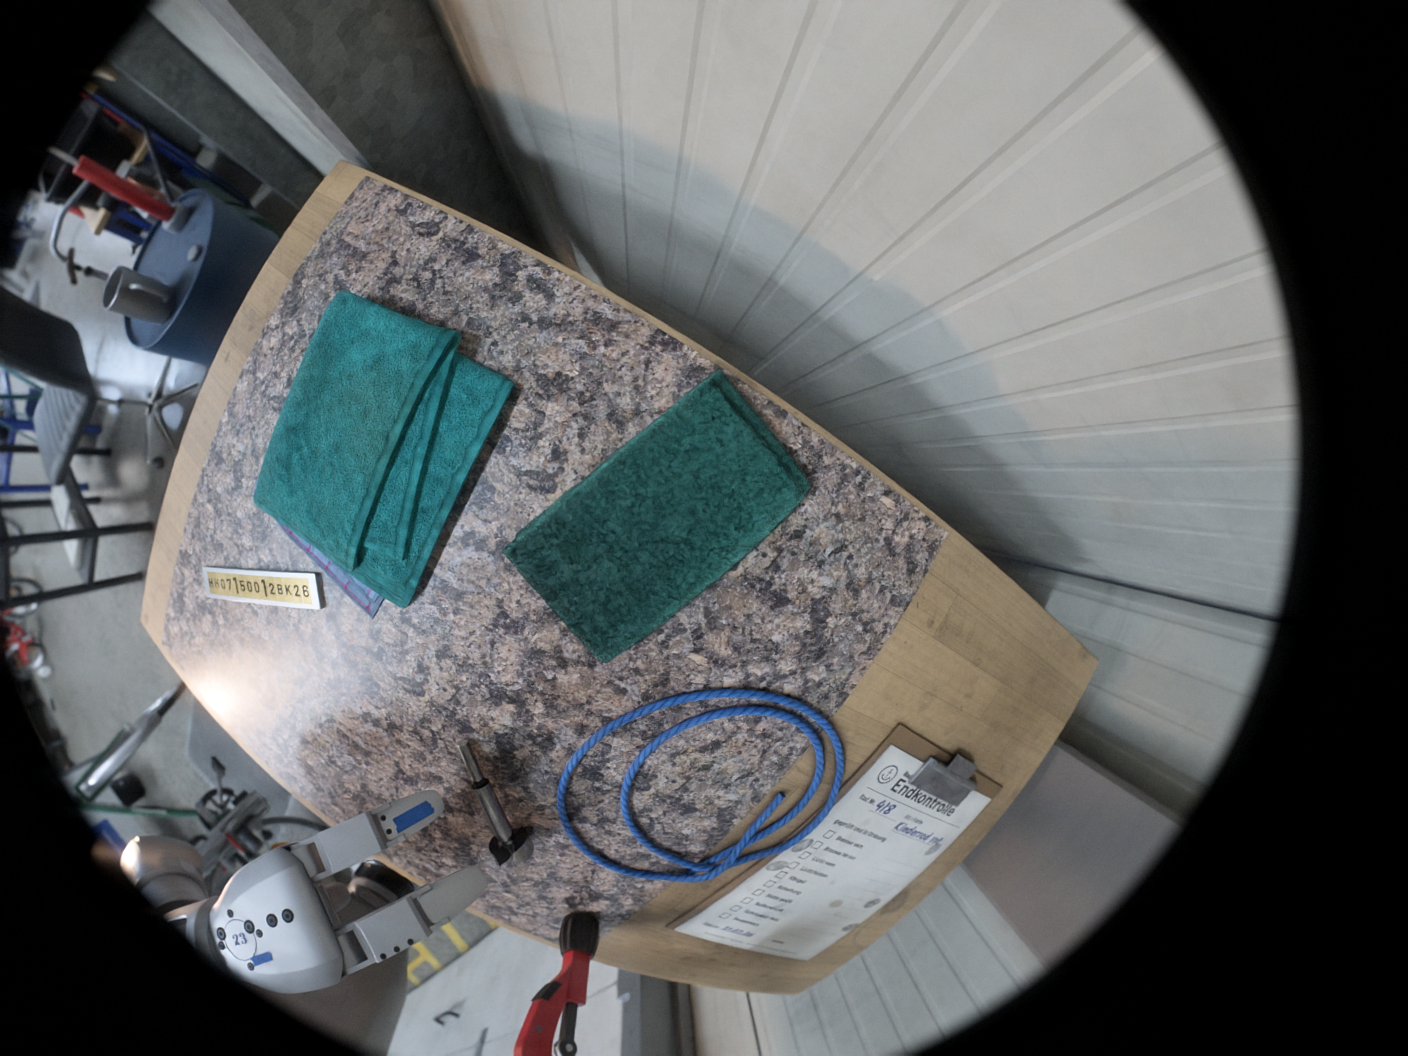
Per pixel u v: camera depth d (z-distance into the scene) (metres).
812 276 0.316
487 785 0.221
